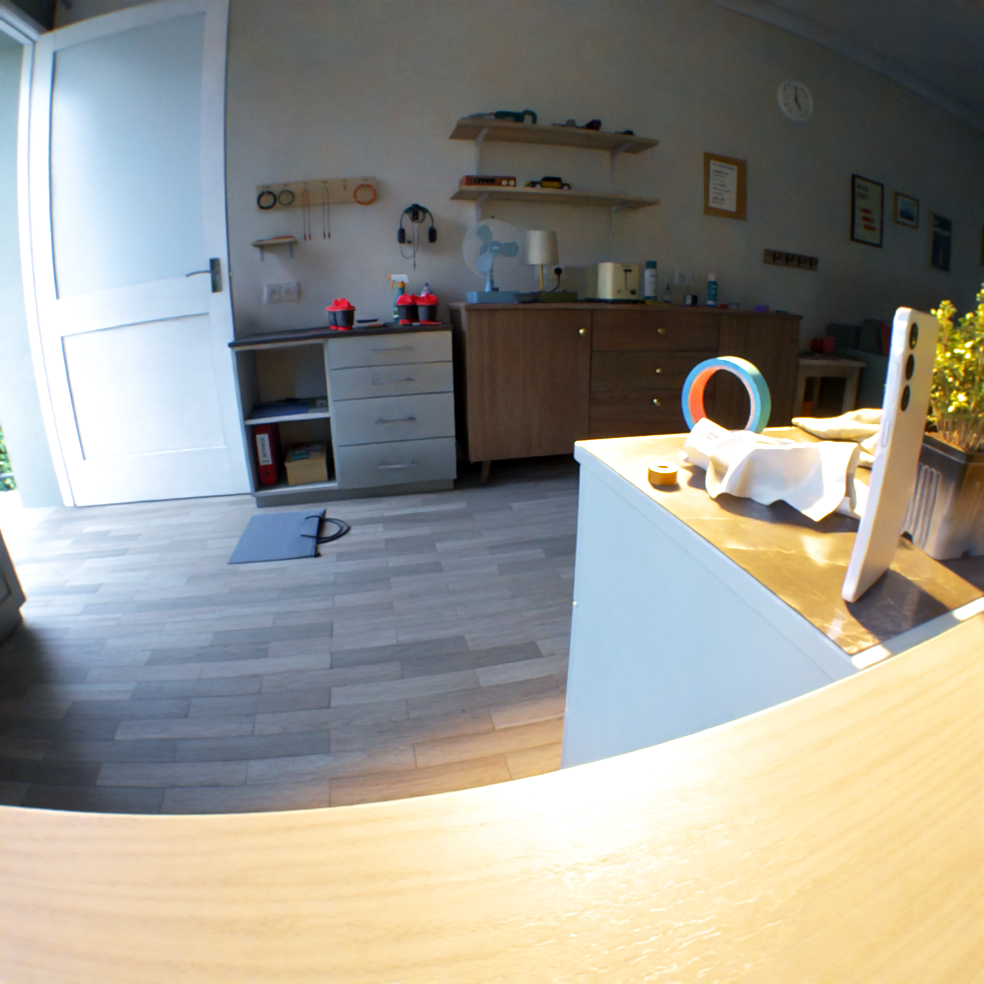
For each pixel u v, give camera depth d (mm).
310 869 95
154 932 74
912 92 2566
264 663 1257
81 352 1993
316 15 1832
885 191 2798
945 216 2958
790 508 394
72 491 2227
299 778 927
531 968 76
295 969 73
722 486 402
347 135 2096
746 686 313
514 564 1749
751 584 302
